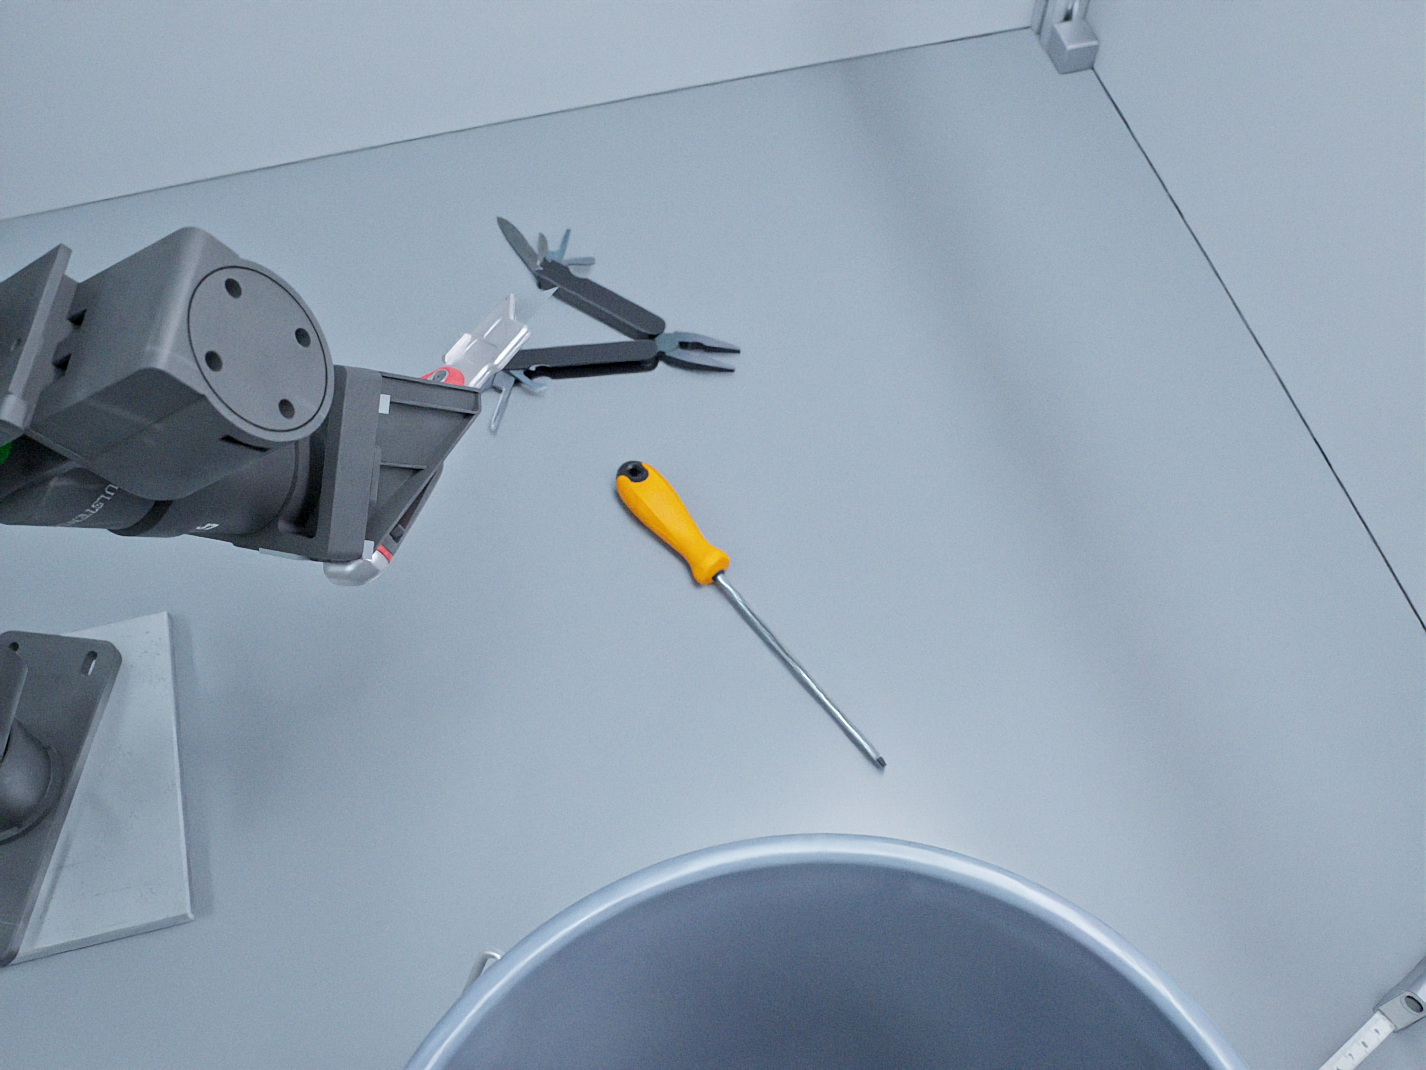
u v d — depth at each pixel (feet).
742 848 1.587
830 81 3.559
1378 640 2.726
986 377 3.065
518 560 2.828
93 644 2.653
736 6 3.375
